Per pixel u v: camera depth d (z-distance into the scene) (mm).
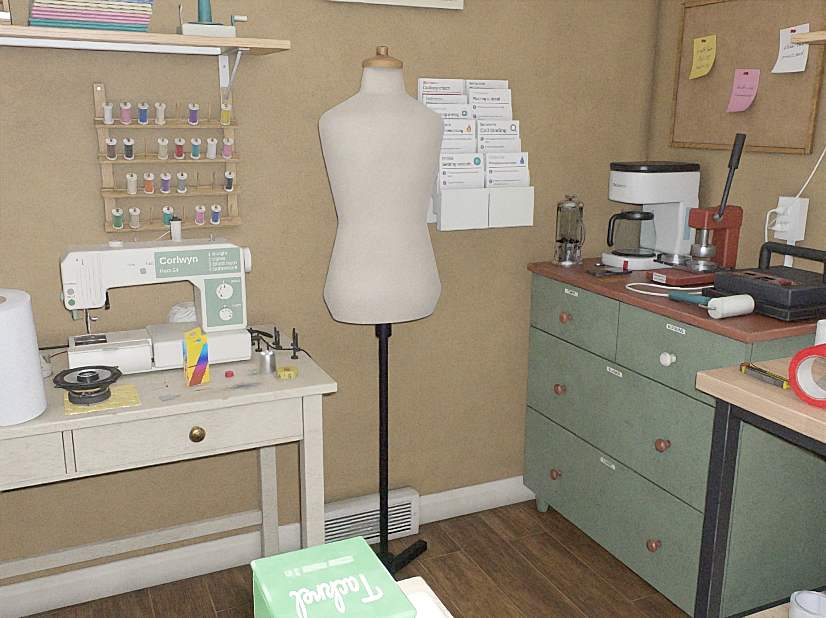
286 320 2273
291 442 2368
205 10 1826
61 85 1902
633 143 2641
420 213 2026
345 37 2158
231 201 2123
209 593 2243
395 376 2465
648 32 2565
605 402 2242
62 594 2173
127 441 1621
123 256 1744
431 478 2611
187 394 1676
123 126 1945
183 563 2299
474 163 2254
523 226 2536
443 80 2302
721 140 2364
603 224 2666
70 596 2183
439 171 2242
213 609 2171
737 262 2361
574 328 2344
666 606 2203
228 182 2068
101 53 1922
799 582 2033
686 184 2403
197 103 2038
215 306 1852
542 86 2448
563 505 2491
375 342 2409
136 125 1955
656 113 2612
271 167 2154
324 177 2223
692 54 2437
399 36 2221
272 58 2090
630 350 2120
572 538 2544
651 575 2134
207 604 2192
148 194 2003
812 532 2008
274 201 2179
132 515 2216
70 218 1976
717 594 1753
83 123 1940
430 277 2066
